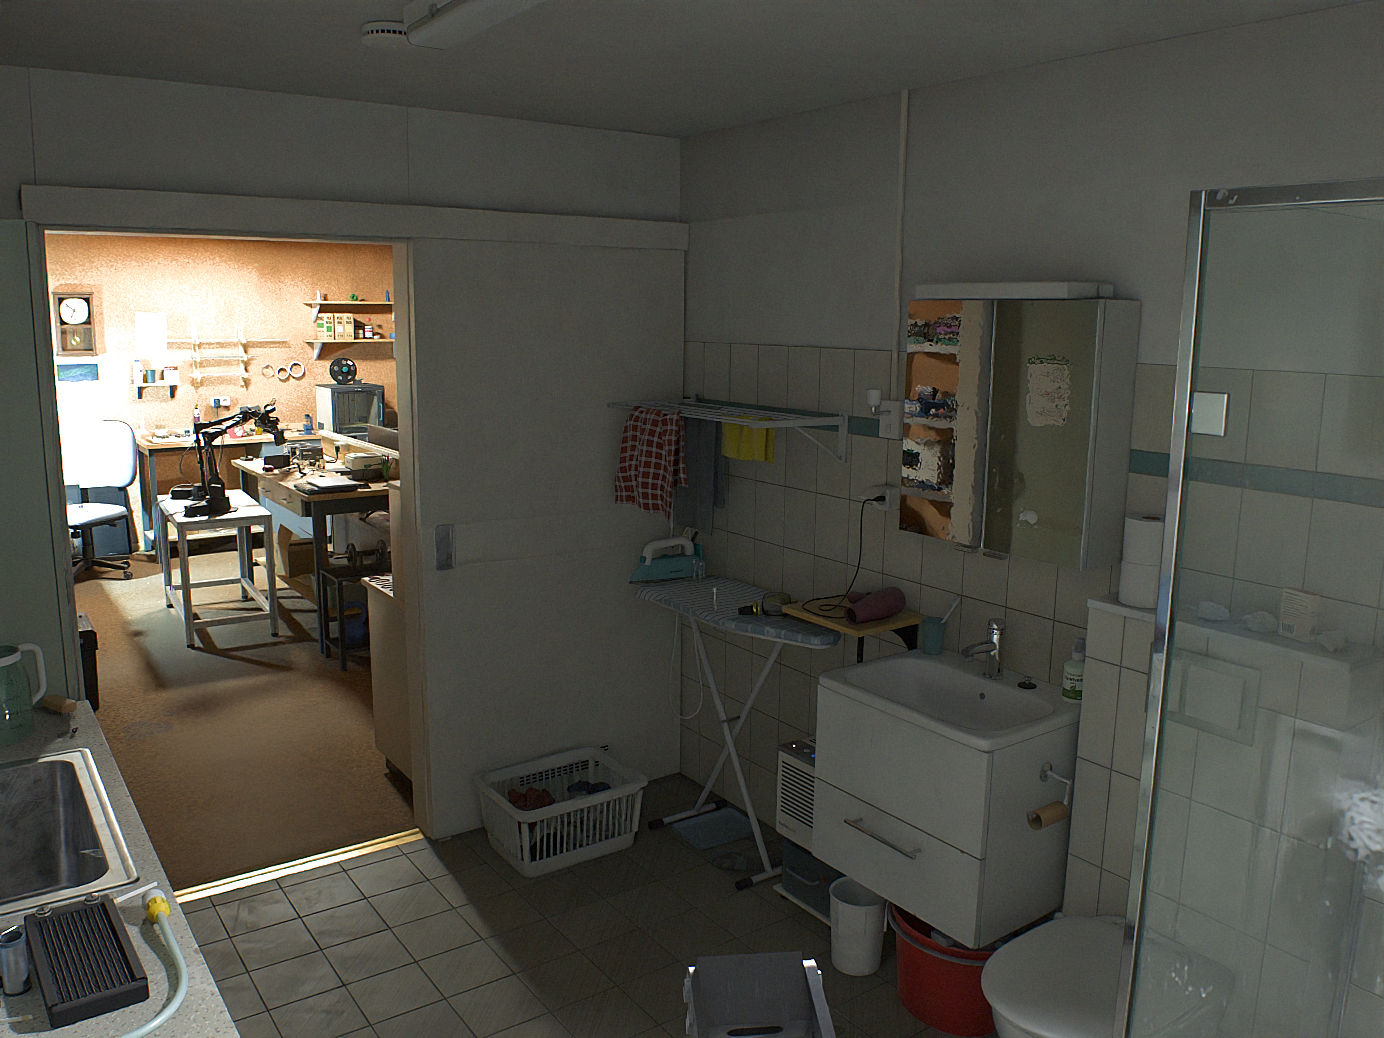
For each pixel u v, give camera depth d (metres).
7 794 2.099
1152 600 2.407
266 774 4.187
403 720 3.999
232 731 4.612
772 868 3.529
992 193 2.802
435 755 3.624
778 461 3.600
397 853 3.591
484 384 3.529
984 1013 2.668
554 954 3.032
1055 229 2.659
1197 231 1.446
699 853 3.625
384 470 5.792
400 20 2.318
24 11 2.196
